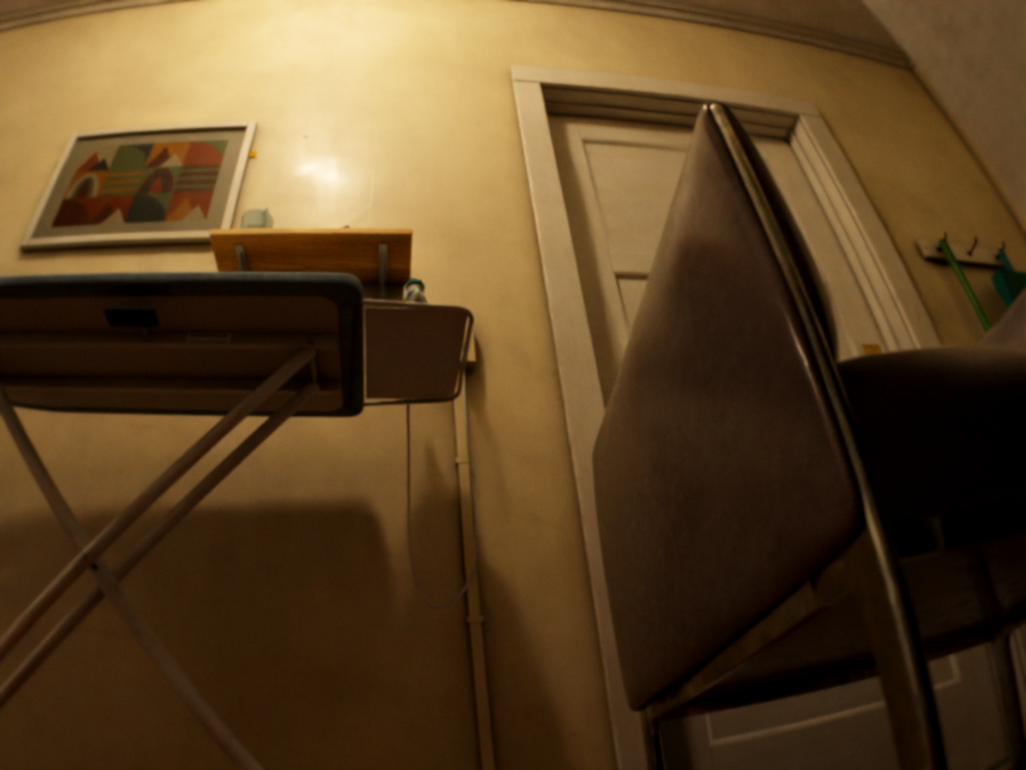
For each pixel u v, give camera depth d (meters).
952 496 0.438
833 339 0.514
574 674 1.171
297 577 1.189
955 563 0.557
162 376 1.132
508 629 1.200
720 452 0.629
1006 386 0.488
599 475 1.115
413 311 1.088
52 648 0.841
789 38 2.603
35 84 1.842
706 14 2.535
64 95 1.819
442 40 2.176
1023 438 0.462
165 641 1.080
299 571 1.196
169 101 1.842
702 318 0.662
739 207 0.583
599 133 2.140
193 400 1.199
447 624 1.188
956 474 0.444
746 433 0.576
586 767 1.083
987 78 0.267
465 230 1.704
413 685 1.120
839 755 1.211
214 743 1.003
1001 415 0.470
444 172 1.810
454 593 1.221
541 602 1.236
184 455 0.951
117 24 2.067
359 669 1.120
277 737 1.031
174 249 1.543
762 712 1.261
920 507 0.434
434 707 1.105
